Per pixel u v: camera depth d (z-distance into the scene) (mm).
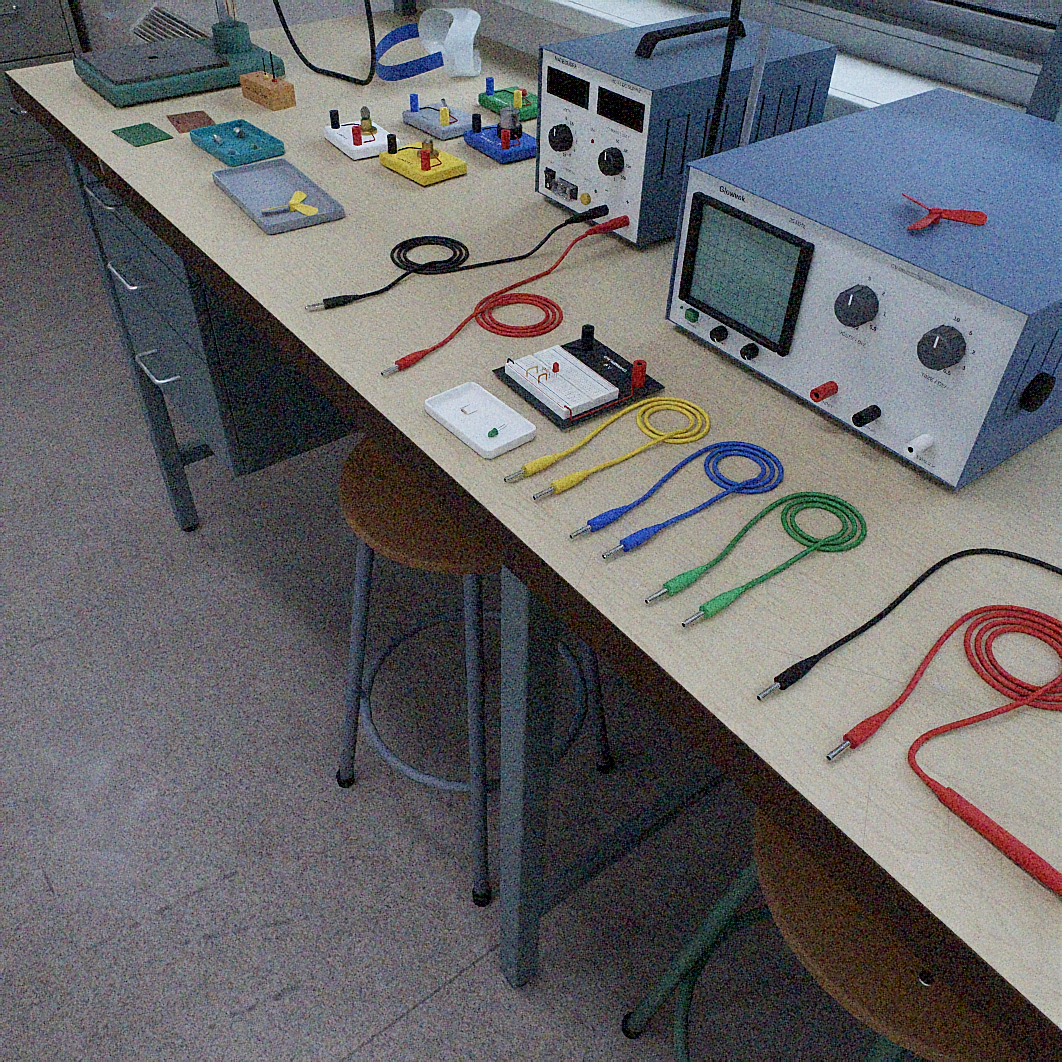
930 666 558
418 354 794
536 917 1165
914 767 500
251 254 944
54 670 1684
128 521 1986
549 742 921
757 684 545
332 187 1073
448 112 1176
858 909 725
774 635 574
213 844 1437
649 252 963
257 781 1521
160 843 1437
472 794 1247
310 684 1671
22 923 1341
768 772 506
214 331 1271
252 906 1366
